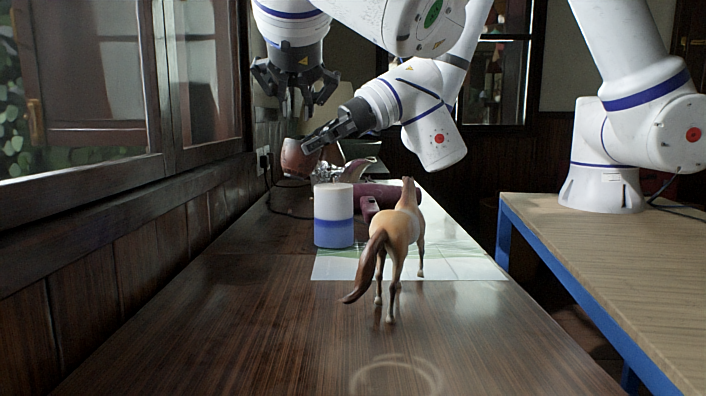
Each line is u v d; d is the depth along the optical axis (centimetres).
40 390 37.9
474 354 42.7
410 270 65.8
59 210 42.5
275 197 125.1
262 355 42.5
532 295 234.9
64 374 41.3
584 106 104.5
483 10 93.6
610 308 52.7
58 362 40.8
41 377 38.1
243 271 65.6
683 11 256.6
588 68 268.3
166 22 67.2
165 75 66.9
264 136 139.1
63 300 41.1
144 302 57.5
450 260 70.3
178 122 72.1
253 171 123.0
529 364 40.9
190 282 61.2
